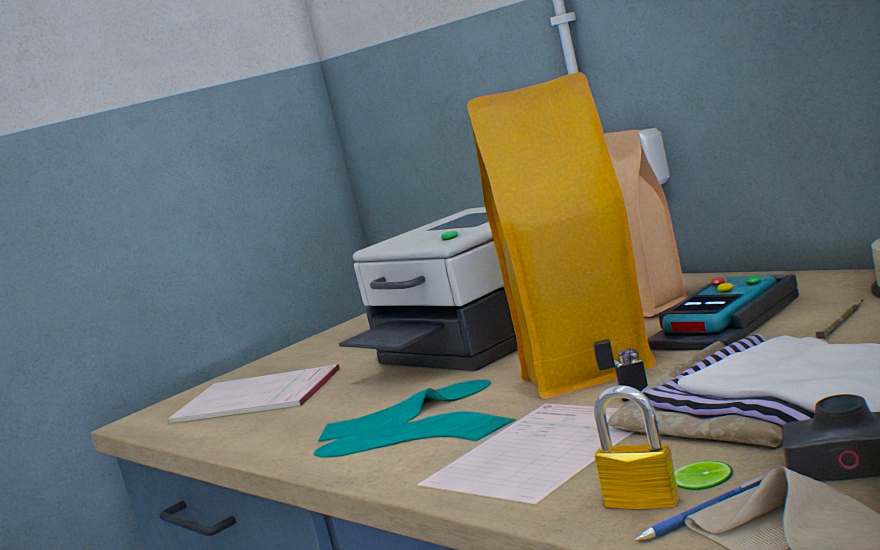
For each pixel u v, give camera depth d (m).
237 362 1.933
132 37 1.802
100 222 1.763
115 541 1.775
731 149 1.442
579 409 1.104
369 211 2.088
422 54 1.840
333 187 2.078
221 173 1.914
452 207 1.904
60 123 1.718
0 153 1.654
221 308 1.913
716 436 0.927
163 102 1.840
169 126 1.847
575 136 1.150
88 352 1.747
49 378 1.703
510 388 1.235
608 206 1.137
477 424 1.135
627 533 0.810
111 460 1.772
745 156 1.429
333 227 2.077
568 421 1.078
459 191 1.877
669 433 0.965
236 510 1.293
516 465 0.999
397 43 1.878
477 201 1.851
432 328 1.345
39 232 1.694
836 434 0.799
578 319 1.152
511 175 1.140
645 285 1.364
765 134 1.396
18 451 1.669
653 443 0.829
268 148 1.980
